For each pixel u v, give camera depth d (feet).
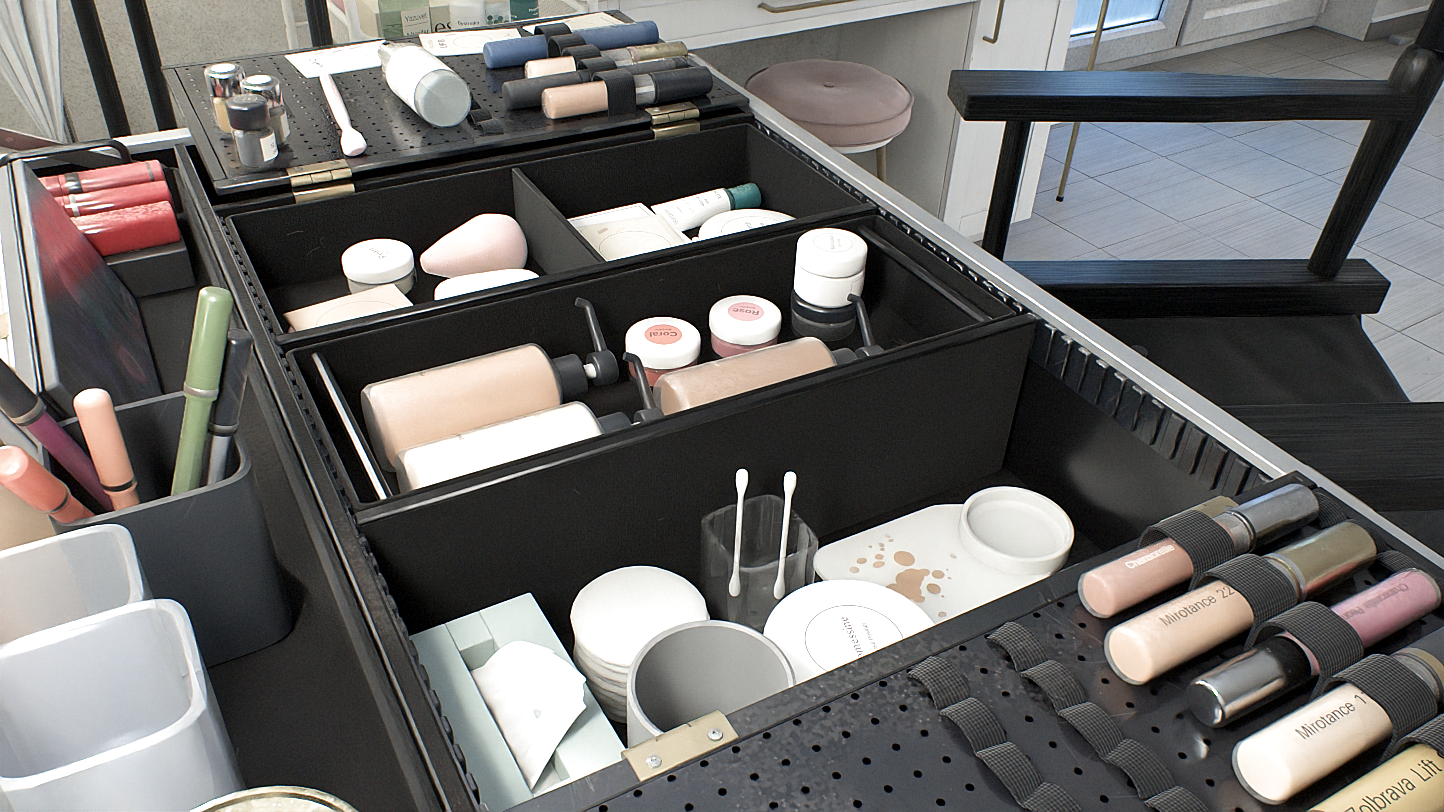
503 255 2.123
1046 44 8.109
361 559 1.312
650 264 1.932
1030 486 1.968
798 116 7.176
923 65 8.157
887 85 7.527
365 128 2.223
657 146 2.352
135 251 1.919
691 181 2.442
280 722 1.245
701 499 1.650
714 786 1.047
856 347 2.030
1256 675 1.118
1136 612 1.250
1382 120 3.383
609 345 1.954
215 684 1.283
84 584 1.171
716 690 1.459
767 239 2.011
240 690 1.277
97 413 1.118
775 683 1.381
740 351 1.936
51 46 3.385
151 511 1.153
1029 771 1.062
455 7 5.391
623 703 1.502
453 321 1.772
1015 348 1.834
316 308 1.948
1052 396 1.858
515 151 2.579
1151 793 1.057
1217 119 3.259
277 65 2.476
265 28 6.861
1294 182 10.325
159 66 5.338
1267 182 10.299
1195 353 3.576
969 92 3.158
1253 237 9.392
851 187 2.197
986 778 1.067
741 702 1.458
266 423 1.666
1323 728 1.058
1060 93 3.183
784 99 7.263
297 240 2.075
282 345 1.672
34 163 2.101
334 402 1.589
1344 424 1.945
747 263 2.010
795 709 1.121
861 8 7.022
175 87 2.348
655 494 1.596
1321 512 1.386
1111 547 1.830
